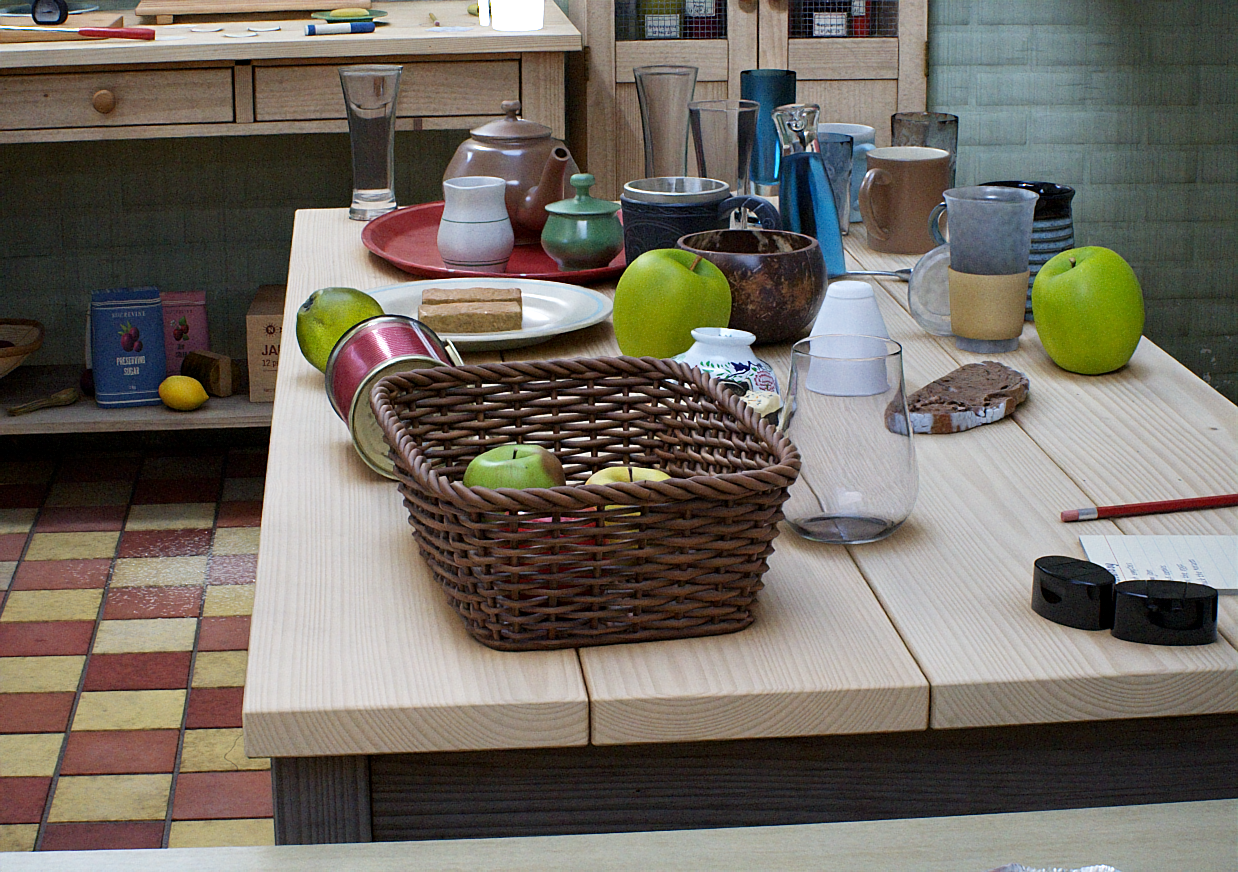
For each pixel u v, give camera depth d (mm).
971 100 4794
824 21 4433
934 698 1359
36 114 4053
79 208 4689
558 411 1647
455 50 4062
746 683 1358
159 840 3074
